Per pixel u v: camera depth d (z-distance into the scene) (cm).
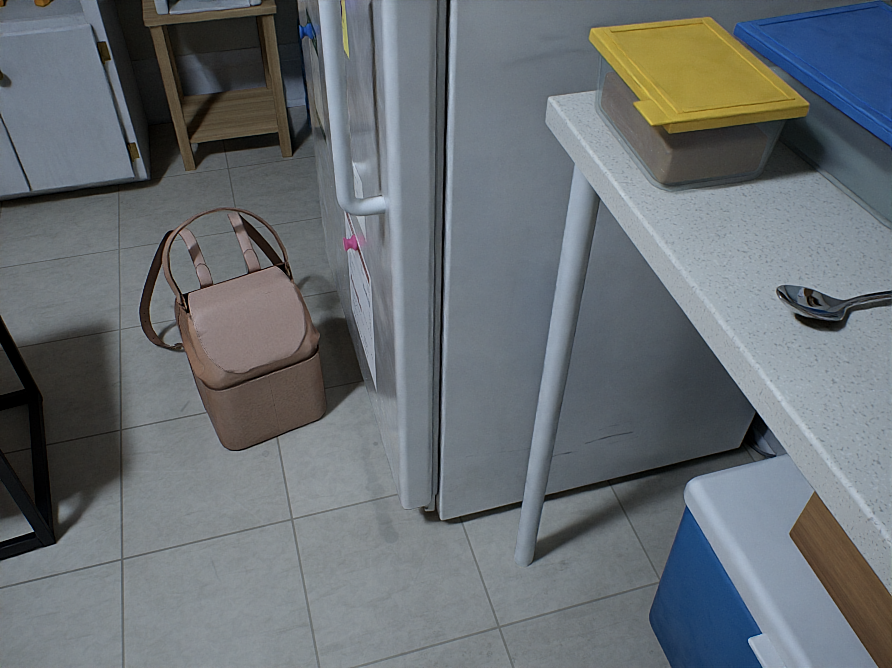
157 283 195.8
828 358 56.3
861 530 48.2
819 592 99.3
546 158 95.6
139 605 137.0
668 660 131.0
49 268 199.1
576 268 94.0
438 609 137.4
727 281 62.0
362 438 163.2
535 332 117.0
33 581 139.8
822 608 97.8
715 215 68.1
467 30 81.5
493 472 139.7
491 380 121.8
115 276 197.4
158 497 152.4
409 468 131.6
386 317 114.6
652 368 131.7
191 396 170.4
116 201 219.5
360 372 176.1
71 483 154.3
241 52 242.4
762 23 76.6
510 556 144.8
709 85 67.9
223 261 202.2
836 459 50.1
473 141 91.0
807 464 52.1
